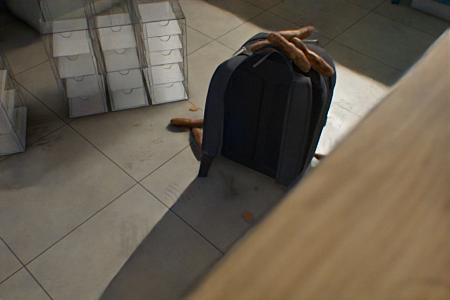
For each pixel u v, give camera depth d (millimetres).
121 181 1294
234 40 1880
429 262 142
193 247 1142
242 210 1233
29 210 1208
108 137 1426
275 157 1236
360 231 149
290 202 157
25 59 1725
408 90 208
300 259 141
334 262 141
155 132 1450
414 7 2151
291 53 966
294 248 144
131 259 1111
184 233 1171
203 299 130
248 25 1976
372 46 1883
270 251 143
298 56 969
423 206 158
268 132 1184
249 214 1216
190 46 1834
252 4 2122
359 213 155
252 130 1208
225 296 131
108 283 1062
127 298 1036
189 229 1181
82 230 1168
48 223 1180
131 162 1350
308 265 139
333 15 2070
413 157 176
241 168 1347
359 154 176
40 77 1645
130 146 1400
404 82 213
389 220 153
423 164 173
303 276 137
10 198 1236
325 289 134
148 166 1340
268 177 1325
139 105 1536
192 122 1456
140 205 1233
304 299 131
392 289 134
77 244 1136
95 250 1126
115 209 1220
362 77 1716
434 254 144
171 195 1263
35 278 1065
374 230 150
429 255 144
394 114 195
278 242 145
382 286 135
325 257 142
